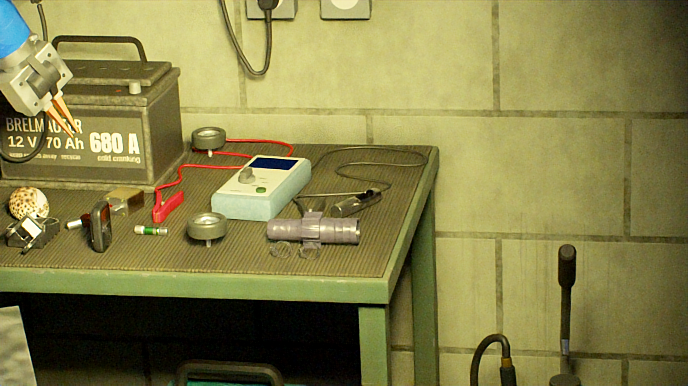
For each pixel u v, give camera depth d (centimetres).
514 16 285.3
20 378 225.7
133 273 247.4
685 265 295.2
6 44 246.1
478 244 300.8
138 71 281.4
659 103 286.0
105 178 278.8
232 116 300.8
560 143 291.6
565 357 289.4
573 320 302.6
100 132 276.0
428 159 287.7
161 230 258.8
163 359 320.5
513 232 298.8
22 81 250.2
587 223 295.7
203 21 295.6
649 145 288.8
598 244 296.7
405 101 294.0
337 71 294.3
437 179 297.9
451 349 308.9
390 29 290.0
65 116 259.7
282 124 299.6
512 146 293.3
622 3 281.2
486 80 290.0
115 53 300.6
